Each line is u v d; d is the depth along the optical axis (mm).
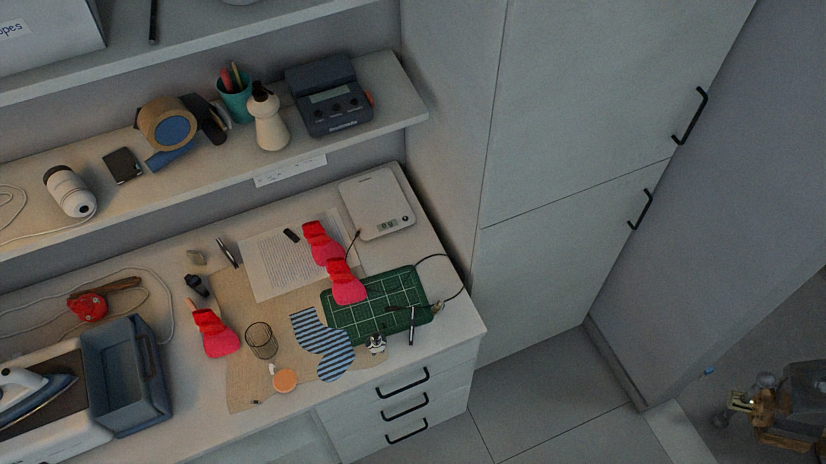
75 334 1604
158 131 1238
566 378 2444
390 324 1605
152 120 1216
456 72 1251
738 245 1541
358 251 1729
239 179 1333
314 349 1571
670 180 1704
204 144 1368
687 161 1611
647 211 1860
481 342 2140
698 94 1380
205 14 1033
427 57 1388
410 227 1771
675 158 1652
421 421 2130
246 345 1581
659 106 1351
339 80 1404
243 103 1343
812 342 2515
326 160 1779
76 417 1354
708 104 1470
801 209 1321
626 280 2121
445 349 1578
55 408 1358
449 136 1436
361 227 1751
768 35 1248
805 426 2025
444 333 1594
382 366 1548
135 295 1663
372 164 1882
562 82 1136
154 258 1725
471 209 1472
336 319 1615
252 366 1551
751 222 1472
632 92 1261
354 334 1592
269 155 1349
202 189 1311
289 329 1604
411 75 1553
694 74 1305
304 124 1397
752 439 2311
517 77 1071
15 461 1324
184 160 1344
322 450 2202
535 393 2413
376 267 1701
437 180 1665
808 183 1282
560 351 2504
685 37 1183
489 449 2301
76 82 975
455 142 1410
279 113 1416
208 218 1769
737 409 2124
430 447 2307
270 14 1032
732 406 2122
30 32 917
